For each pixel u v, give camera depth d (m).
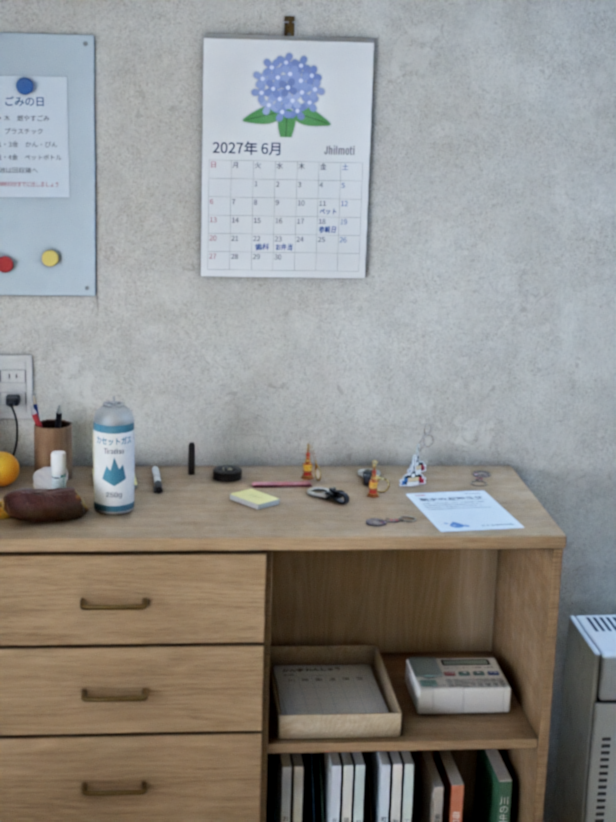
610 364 3.181
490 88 3.012
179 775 2.828
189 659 2.772
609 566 3.295
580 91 3.032
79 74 2.920
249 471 3.110
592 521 3.265
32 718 2.770
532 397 3.182
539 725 2.906
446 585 3.259
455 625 3.284
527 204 3.078
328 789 3.006
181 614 2.749
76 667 2.754
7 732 2.772
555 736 3.385
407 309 3.107
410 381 3.146
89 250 3.006
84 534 2.714
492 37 2.988
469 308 3.120
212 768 2.831
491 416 3.183
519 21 2.986
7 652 2.733
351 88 2.974
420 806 3.148
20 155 2.946
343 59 2.958
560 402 3.191
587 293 3.138
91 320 3.047
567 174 3.071
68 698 2.767
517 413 3.187
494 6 2.973
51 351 3.055
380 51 2.973
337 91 2.973
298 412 3.139
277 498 2.909
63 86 2.922
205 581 2.738
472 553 3.246
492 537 2.774
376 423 3.161
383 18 2.958
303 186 3.012
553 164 3.063
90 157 2.961
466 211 3.069
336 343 3.110
